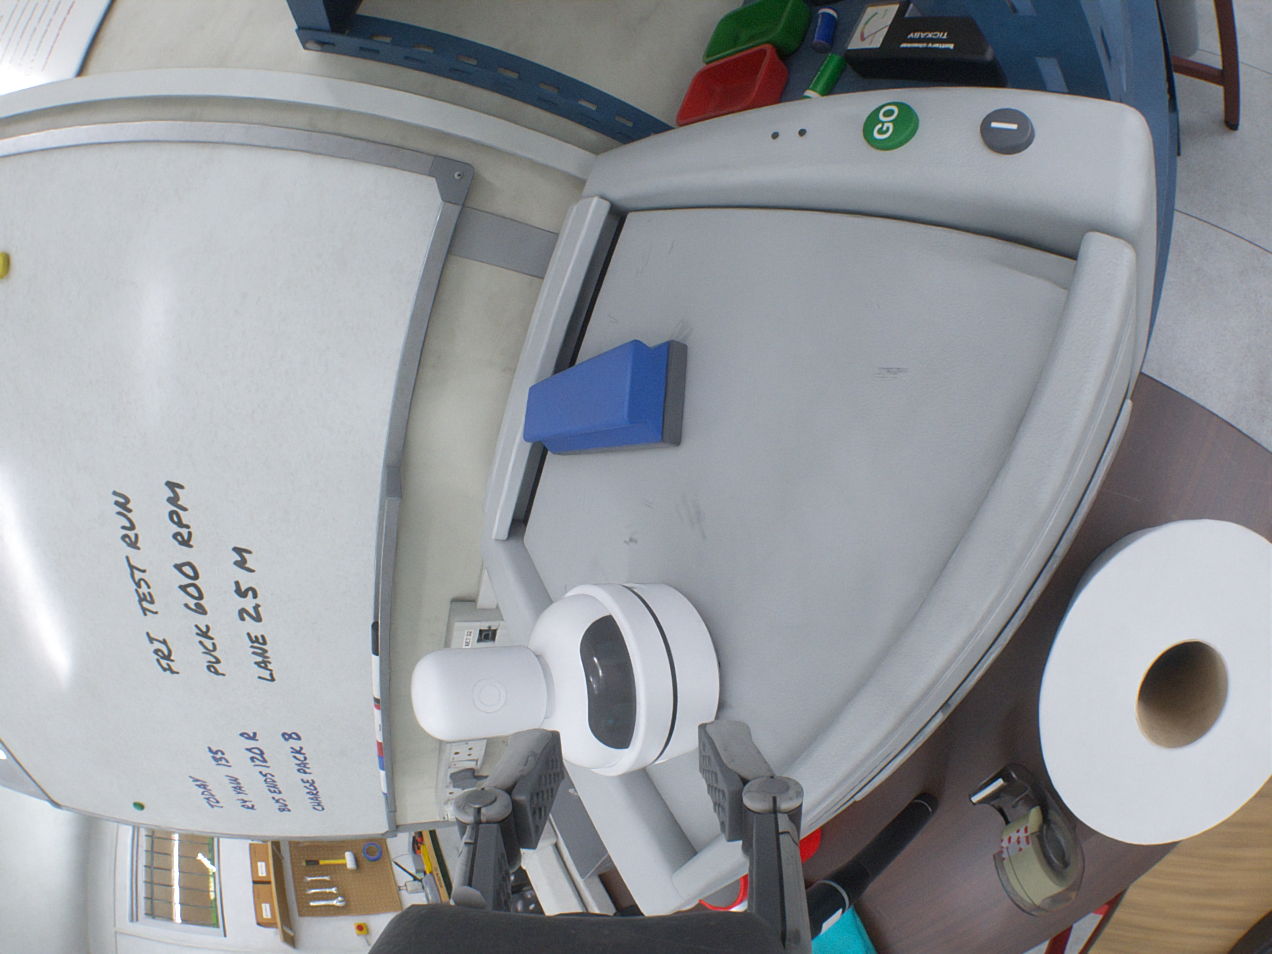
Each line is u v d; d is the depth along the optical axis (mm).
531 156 309
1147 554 87
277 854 1436
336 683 477
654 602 171
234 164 197
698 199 202
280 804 528
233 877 1208
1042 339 84
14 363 127
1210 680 65
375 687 465
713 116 271
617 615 158
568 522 297
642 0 265
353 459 372
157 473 269
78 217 125
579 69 291
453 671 135
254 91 170
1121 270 52
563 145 314
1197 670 81
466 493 462
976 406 101
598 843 519
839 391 140
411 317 334
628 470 242
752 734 155
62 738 246
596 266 316
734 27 269
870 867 166
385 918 1493
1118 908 133
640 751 143
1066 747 99
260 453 322
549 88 292
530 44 260
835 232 140
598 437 238
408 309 334
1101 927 140
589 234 271
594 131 331
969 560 85
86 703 271
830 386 143
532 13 242
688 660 157
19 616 183
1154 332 454
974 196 83
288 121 209
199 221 204
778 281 163
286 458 337
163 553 298
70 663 247
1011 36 61
